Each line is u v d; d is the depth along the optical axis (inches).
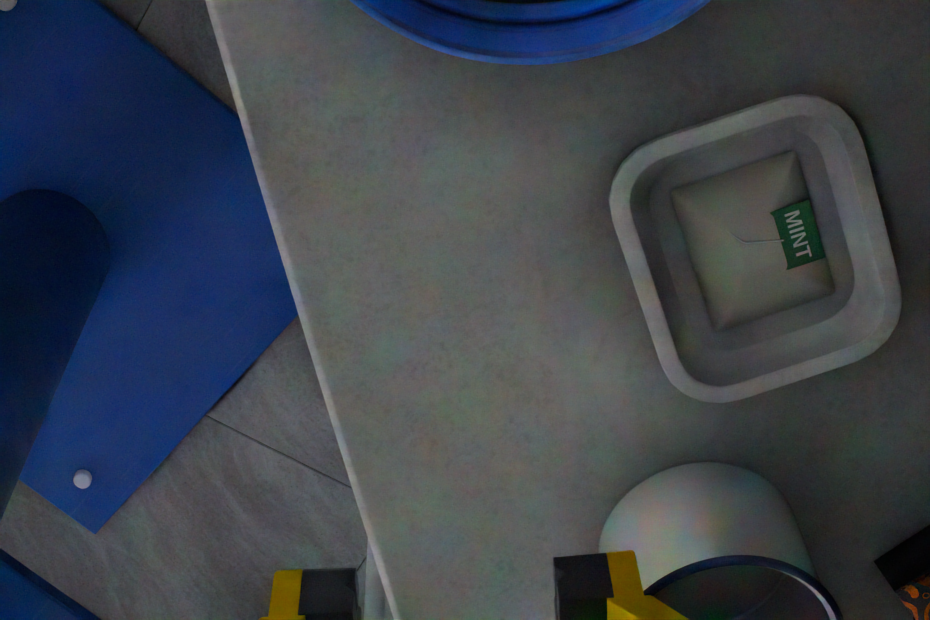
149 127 59.33
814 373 24.19
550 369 24.81
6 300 51.27
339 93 22.99
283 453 65.47
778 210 23.45
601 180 23.63
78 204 60.09
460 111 23.15
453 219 23.80
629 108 23.21
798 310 24.38
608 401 25.06
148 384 63.48
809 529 26.11
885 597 26.72
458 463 25.41
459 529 25.88
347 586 11.35
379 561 26.11
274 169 23.41
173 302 62.12
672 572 22.74
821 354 24.15
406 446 25.26
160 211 60.64
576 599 11.03
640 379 24.93
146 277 61.68
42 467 64.83
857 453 25.58
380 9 21.60
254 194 60.50
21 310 51.30
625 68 22.97
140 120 59.21
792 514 25.24
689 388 24.22
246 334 62.75
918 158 23.64
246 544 67.09
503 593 26.40
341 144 23.29
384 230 23.83
